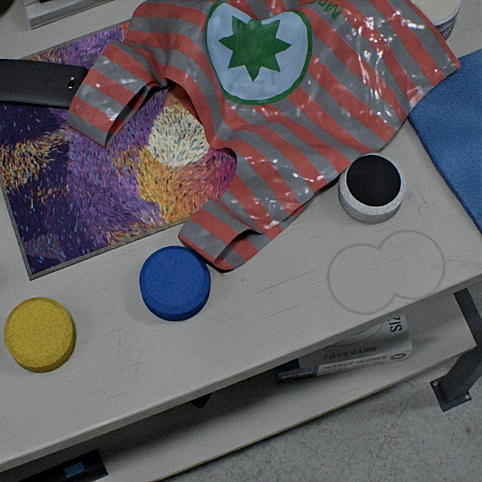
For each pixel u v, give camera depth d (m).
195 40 0.988
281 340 0.939
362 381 1.539
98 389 0.922
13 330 0.912
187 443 1.505
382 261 0.968
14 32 1.072
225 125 1.017
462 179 0.989
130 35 1.061
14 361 0.932
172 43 1.000
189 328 0.944
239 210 0.983
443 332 1.568
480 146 1.001
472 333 1.587
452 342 1.561
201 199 0.990
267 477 1.782
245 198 0.982
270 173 0.968
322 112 1.019
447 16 1.010
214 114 1.002
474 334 1.587
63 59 1.053
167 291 0.926
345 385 1.537
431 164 1.007
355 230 0.980
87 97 0.997
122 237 0.975
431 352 1.556
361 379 1.541
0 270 0.967
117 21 1.075
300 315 0.948
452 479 1.775
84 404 0.917
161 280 0.930
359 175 0.969
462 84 1.028
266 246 0.974
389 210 0.961
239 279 0.962
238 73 1.018
